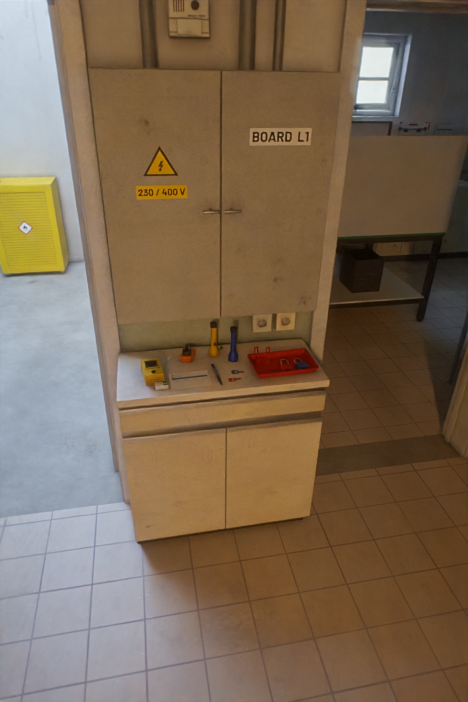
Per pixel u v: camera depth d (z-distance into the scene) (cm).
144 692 165.0
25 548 213.9
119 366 186.7
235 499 204.5
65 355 358.8
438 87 518.1
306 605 192.9
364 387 327.9
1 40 427.7
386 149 336.2
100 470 256.3
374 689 166.9
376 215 359.0
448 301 455.4
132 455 182.3
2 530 222.0
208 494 200.0
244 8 141.6
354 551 215.1
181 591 197.3
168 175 151.0
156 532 205.3
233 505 206.1
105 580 201.1
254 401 180.2
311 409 187.9
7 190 450.8
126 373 182.5
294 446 195.9
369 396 318.8
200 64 153.2
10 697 163.2
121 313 170.8
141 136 144.2
